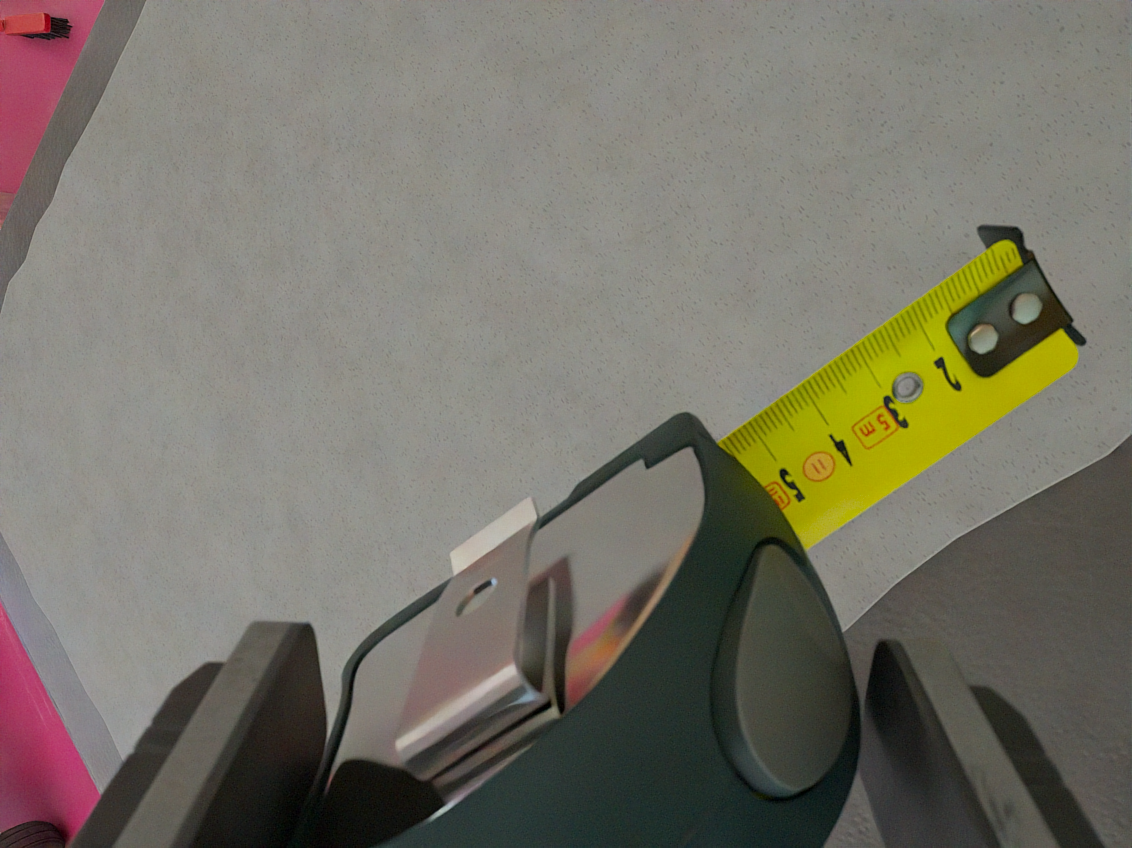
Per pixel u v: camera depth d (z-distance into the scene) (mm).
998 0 227
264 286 384
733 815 90
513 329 319
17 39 1846
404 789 95
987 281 134
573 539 125
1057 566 239
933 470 251
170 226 412
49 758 2200
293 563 399
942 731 90
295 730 105
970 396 138
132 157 419
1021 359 137
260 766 94
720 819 89
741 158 267
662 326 289
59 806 2208
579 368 307
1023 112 227
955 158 237
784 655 95
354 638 385
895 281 249
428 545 355
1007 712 98
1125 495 229
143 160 415
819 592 116
